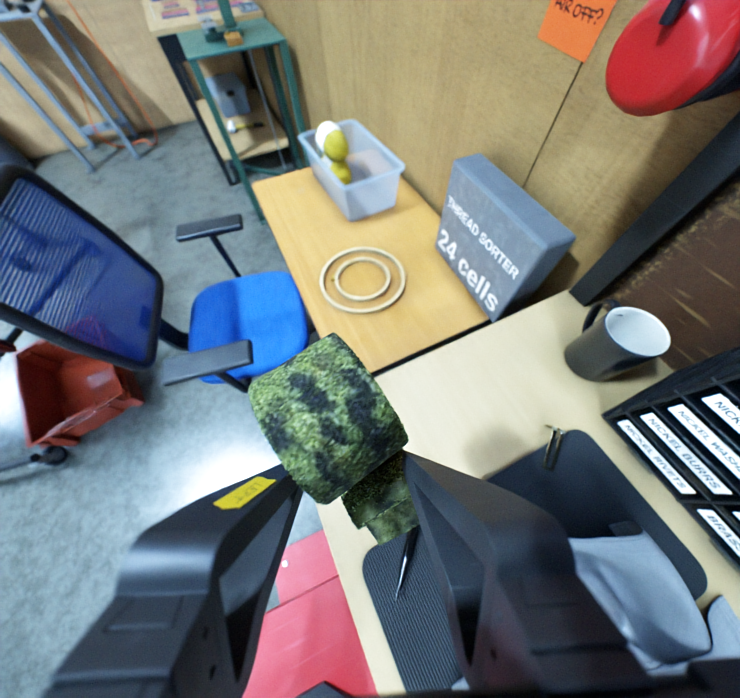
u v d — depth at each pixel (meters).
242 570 0.087
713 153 0.286
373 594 0.305
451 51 0.576
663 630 0.267
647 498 0.344
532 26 0.427
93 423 1.285
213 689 0.058
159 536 0.060
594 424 0.389
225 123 2.431
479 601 0.081
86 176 2.386
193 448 1.264
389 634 0.290
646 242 0.366
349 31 0.890
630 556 0.265
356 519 0.139
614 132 0.388
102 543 1.100
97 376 1.446
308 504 1.142
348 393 0.104
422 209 0.845
